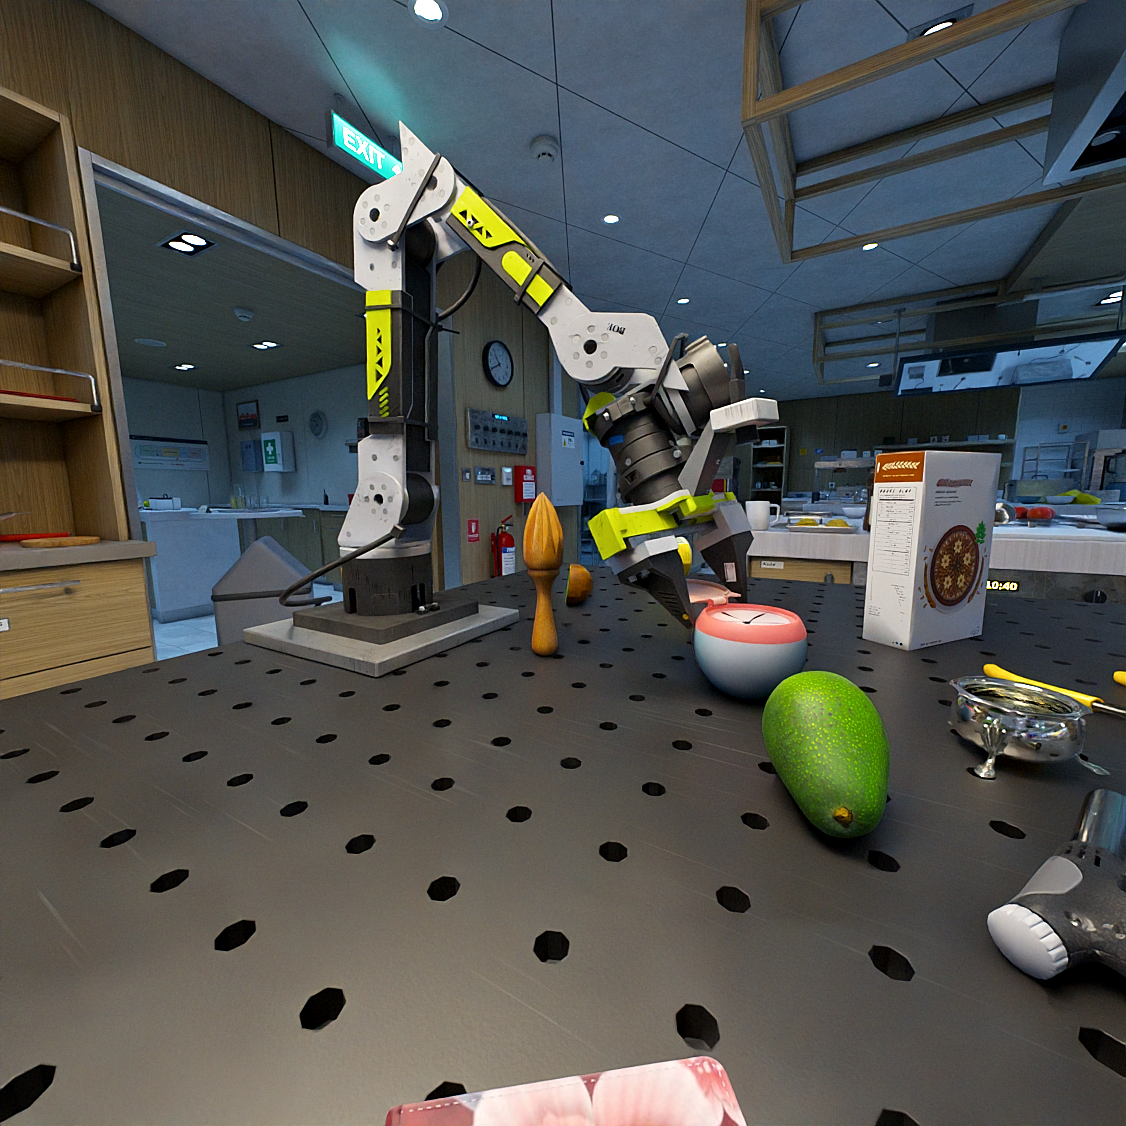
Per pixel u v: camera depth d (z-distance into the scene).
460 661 0.452
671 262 3.299
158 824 0.234
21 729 0.330
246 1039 0.142
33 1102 0.137
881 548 0.488
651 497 0.405
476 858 0.209
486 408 3.315
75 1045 0.141
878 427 7.800
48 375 1.510
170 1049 0.140
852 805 0.205
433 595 0.601
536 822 0.231
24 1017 0.149
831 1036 0.141
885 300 4.002
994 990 0.154
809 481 8.377
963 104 1.989
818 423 8.207
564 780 0.265
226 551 4.397
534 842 0.218
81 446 1.471
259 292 3.478
